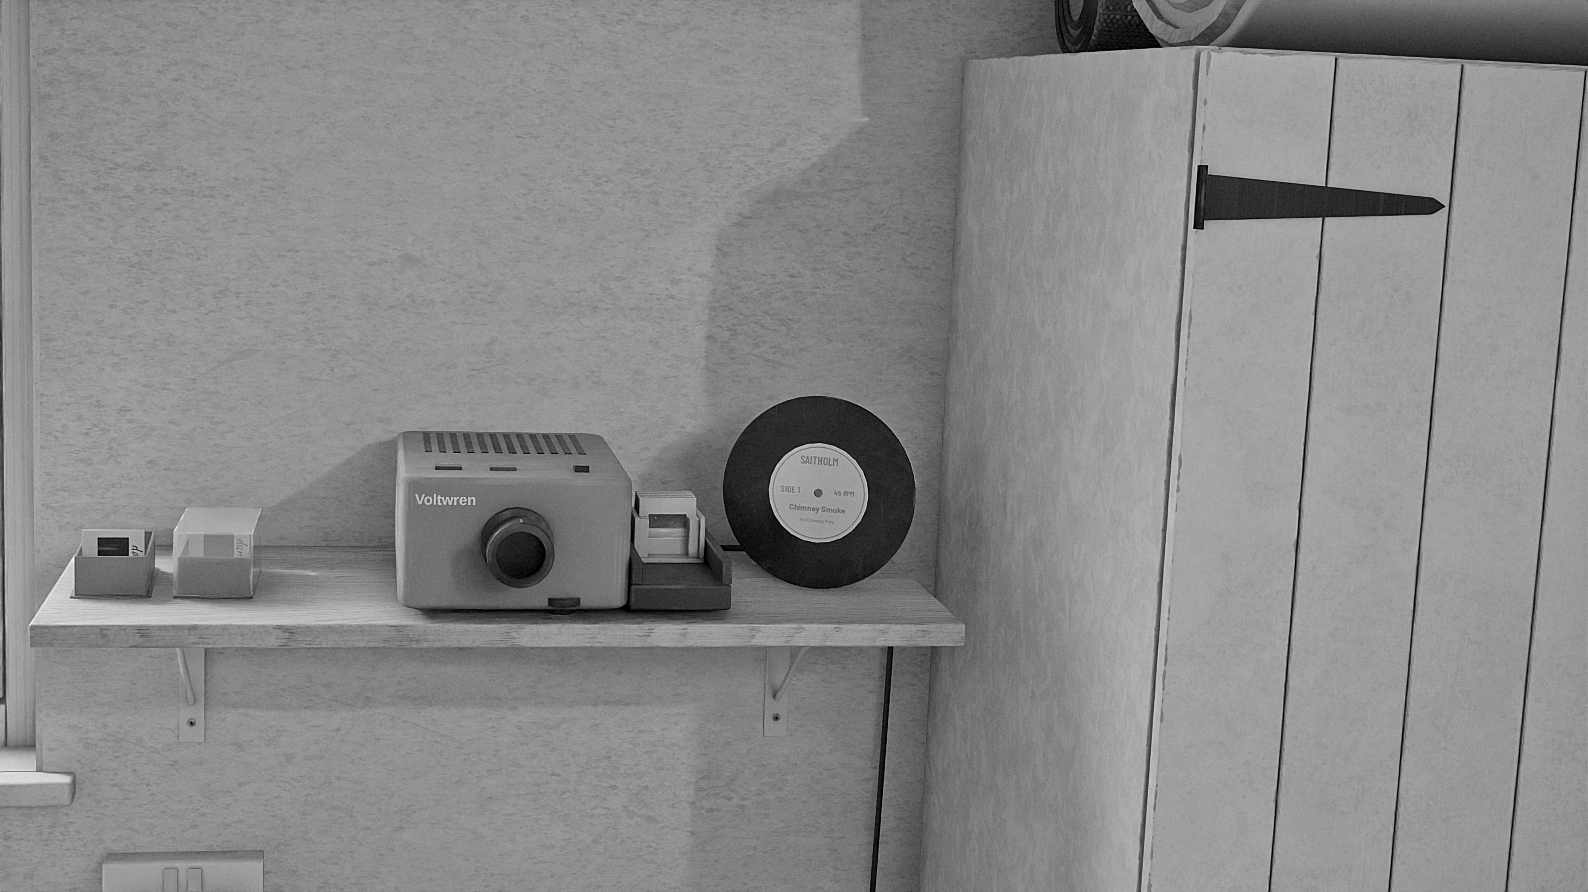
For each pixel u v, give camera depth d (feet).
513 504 5.879
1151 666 5.189
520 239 6.765
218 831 6.879
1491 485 5.210
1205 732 5.173
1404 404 5.136
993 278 6.552
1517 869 5.385
